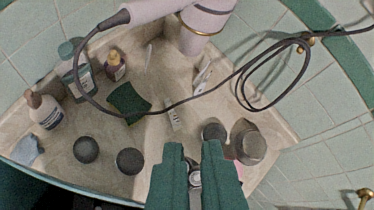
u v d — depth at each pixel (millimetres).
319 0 222
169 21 491
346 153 331
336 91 286
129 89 451
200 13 283
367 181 306
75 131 414
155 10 201
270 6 289
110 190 390
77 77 194
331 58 261
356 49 212
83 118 429
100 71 473
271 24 312
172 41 540
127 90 449
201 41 360
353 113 276
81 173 386
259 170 484
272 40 332
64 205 324
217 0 252
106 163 409
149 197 78
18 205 183
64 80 323
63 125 410
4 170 160
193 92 493
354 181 341
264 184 693
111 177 401
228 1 255
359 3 172
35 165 359
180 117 486
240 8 336
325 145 372
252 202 895
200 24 303
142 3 190
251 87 441
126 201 148
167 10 214
